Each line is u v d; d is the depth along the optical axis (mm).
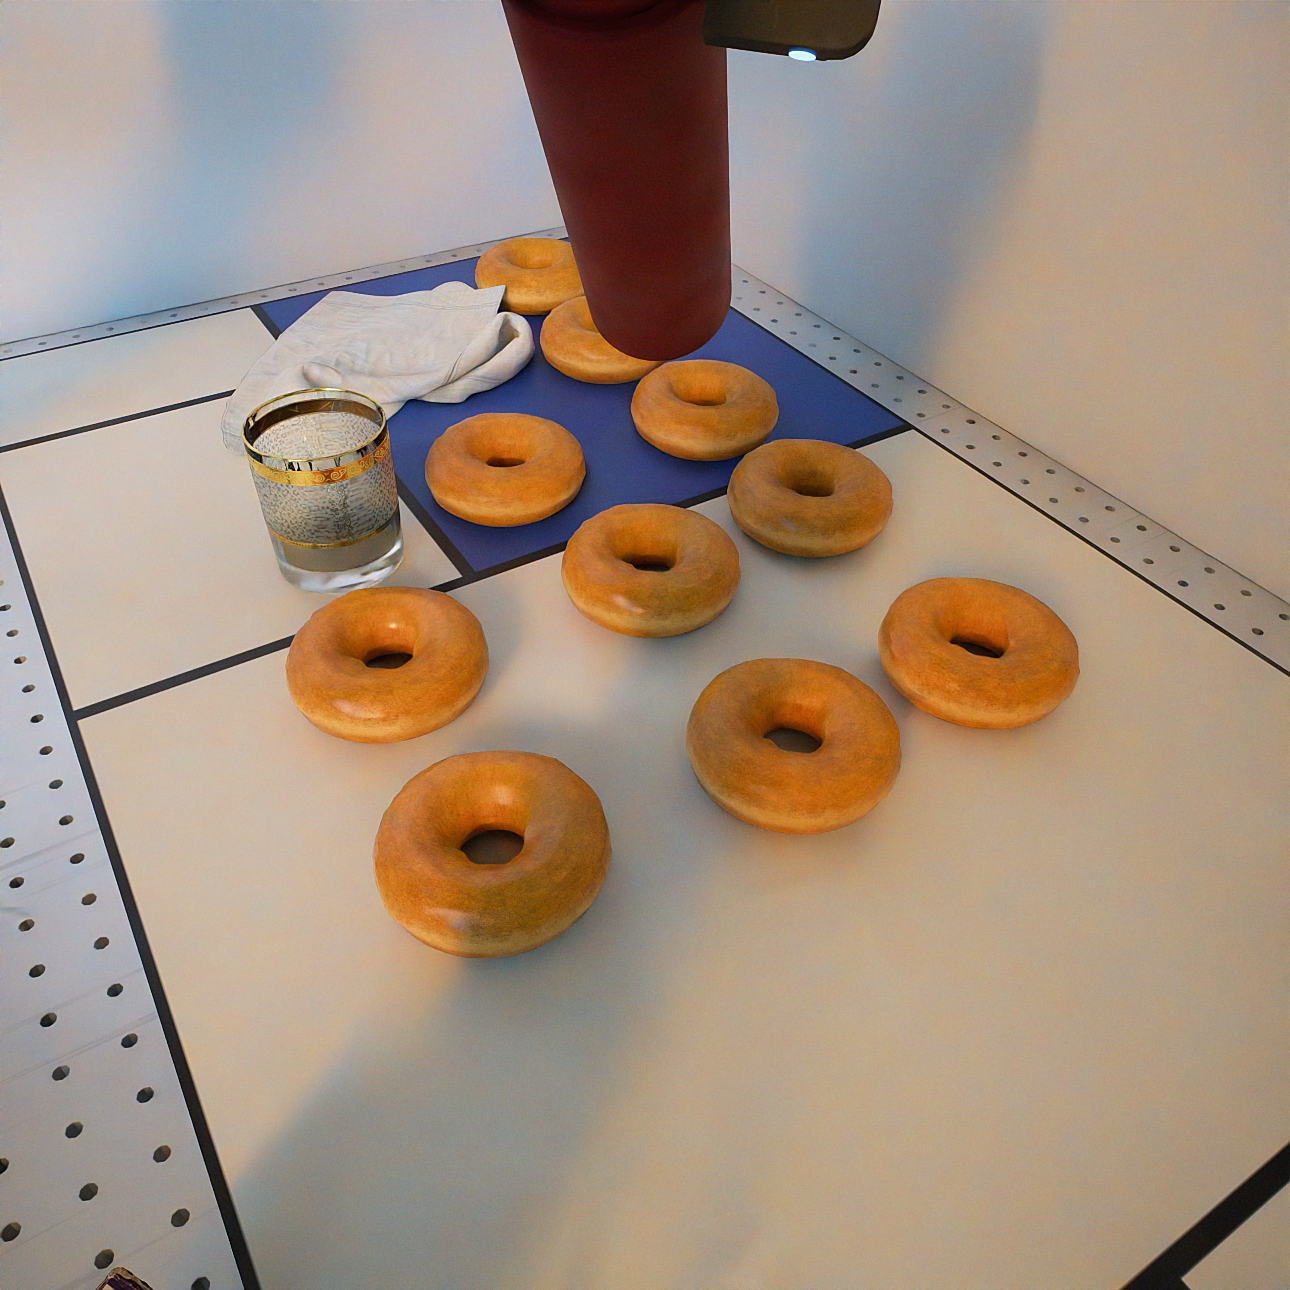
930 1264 363
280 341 843
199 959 443
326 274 941
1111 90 613
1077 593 632
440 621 547
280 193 880
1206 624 613
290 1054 413
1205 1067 416
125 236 838
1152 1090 409
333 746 531
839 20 179
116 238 835
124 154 805
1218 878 483
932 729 548
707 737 496
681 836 494
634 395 738
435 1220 370
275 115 844
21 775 515
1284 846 497
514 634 595
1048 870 484
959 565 650
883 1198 378
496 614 608
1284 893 477
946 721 552
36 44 738
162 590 618
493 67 912
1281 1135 397
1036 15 637
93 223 821
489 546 655
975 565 650
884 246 808
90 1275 356
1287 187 551
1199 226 597
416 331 848
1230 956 453
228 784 512
